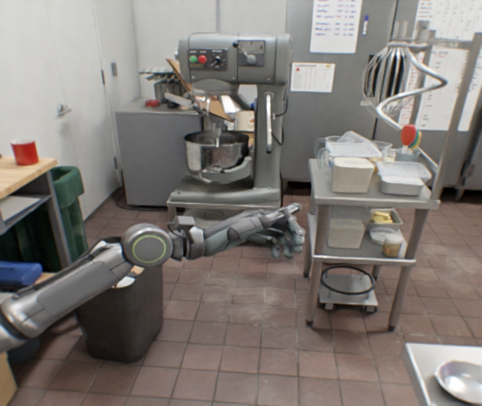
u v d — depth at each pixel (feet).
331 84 9.877
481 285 7.744
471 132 10.177
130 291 5.166
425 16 9.016
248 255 8.629
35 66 7.630
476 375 2.221
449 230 9.801
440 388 2.168
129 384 5.531
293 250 2.419
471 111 9.923
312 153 10.771
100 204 10.921
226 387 5.507
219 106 10.171
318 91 9.980
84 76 9.535
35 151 5.007
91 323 5.492
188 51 7.337
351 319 6.802
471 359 2.359
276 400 5.325
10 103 6.990
